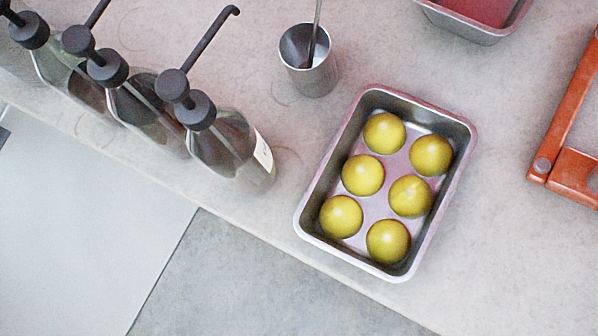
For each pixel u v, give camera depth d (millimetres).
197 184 861
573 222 758
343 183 809
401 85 848
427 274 772
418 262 729
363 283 783
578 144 783
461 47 848
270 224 826
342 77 867
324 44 830
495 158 797
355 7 894
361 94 801
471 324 746
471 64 839
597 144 779
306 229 780
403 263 775
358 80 862
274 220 827
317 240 758
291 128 860
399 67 856
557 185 746
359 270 788
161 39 938
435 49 854
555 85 810
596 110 791
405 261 774
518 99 814
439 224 786
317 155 842
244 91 889
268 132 864
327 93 858
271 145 858
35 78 918
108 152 901
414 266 729
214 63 910
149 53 935
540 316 735
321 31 795
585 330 722
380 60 864
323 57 875
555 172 749
